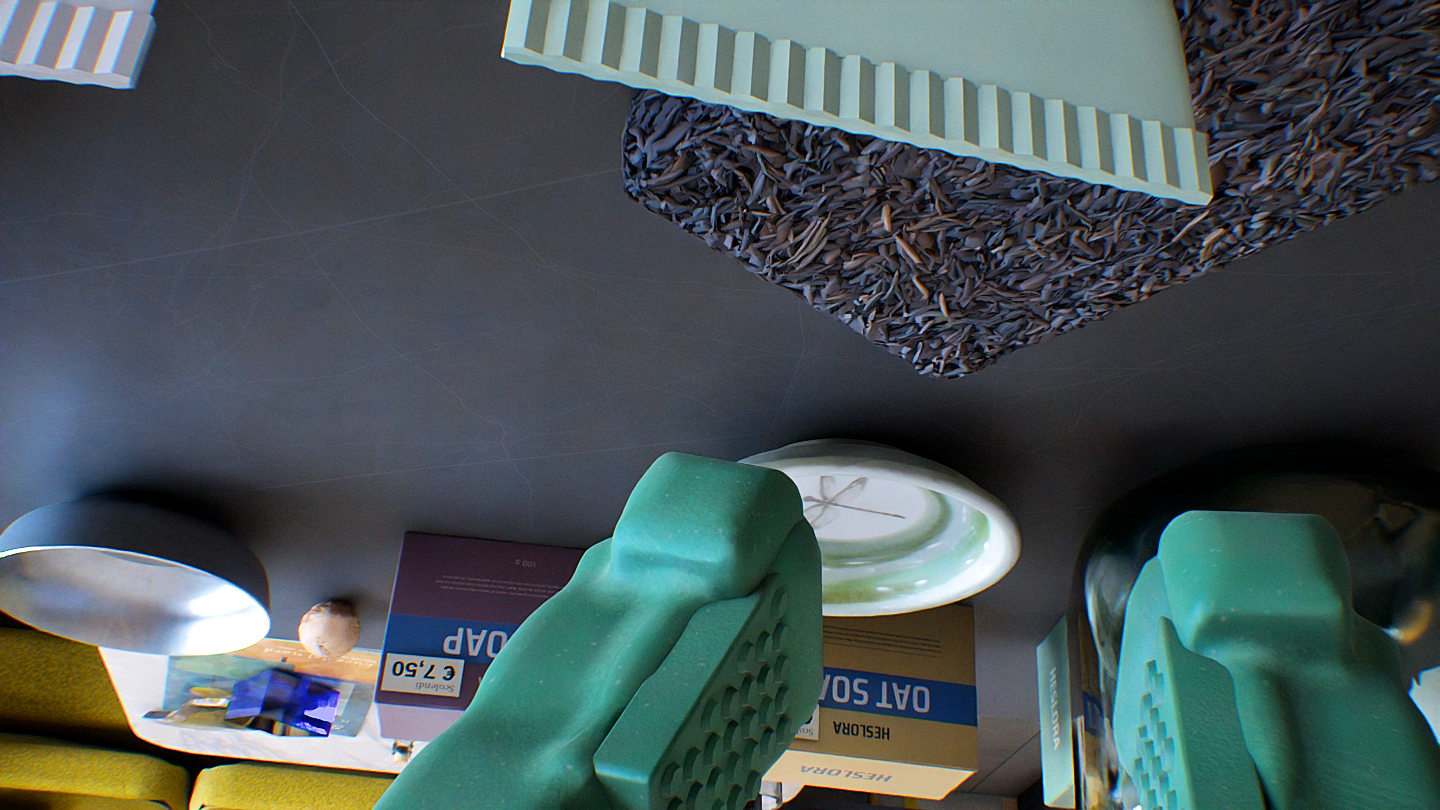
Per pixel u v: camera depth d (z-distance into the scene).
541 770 0.129
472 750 0.132
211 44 0.304
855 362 0.393
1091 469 0.435
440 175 0.336
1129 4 0.132
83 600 0.511
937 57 0.123
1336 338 0.374
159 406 0.429
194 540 0.460
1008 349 0.342
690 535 0.146
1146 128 0.125
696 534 0.146
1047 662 0.534
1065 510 0.458
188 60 0.308
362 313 0.384
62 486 0.474
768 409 0.415
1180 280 0.317
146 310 0.387
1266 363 0.385
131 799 2.221
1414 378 0.387
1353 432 0.411
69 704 2.288
